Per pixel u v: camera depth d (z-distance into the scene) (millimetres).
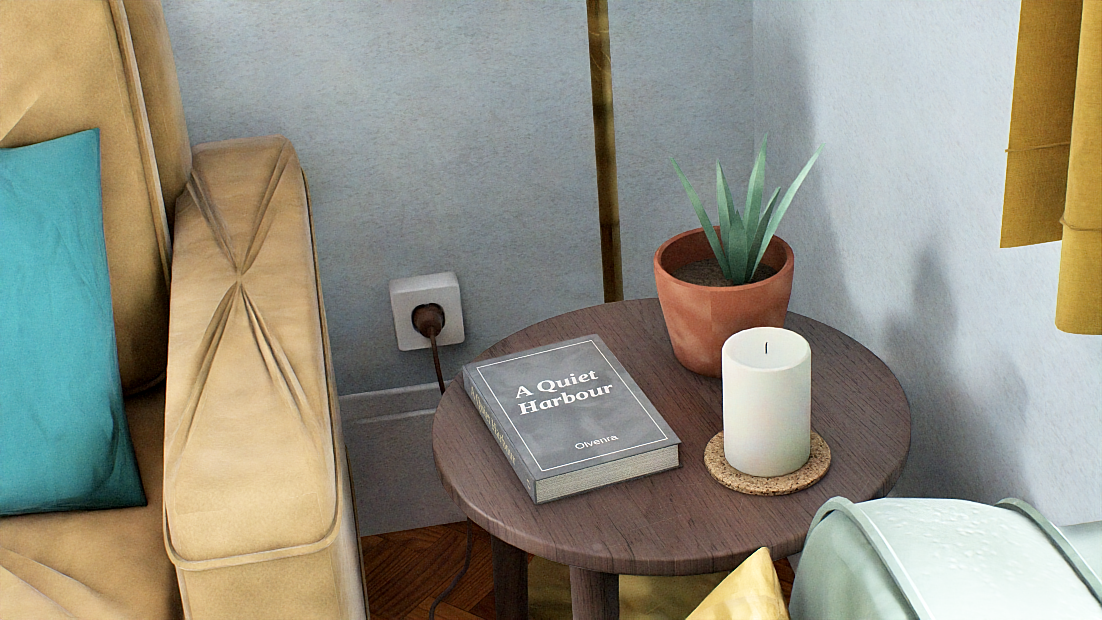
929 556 861
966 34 1377
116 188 1684
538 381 1470
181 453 1385
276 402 1448
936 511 906
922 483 1650
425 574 2198
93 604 1475
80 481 1569
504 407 1438
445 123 2037
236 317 1576
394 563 2222
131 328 1727
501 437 1416
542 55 2016
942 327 1532
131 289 1710
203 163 1878
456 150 2055
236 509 1339
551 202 2109
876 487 1346
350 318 2139
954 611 821
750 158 2125
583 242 2142
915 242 1572
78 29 1634
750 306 1449
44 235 1575
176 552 1351
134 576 1502
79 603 1481
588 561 1304
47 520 1583
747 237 1501
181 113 1848
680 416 1452
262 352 1526
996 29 1315
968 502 926
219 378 1487
